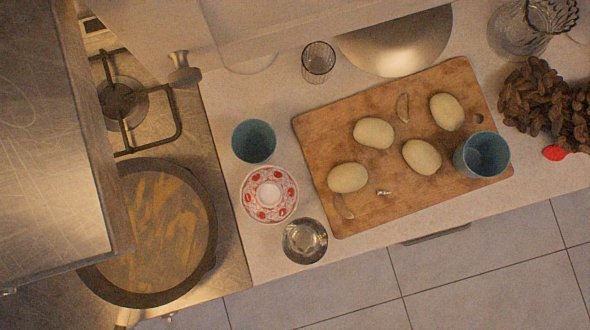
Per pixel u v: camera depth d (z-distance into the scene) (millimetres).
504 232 2076
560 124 1124
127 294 1114
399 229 1170
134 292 1124
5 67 366
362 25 655
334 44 1211
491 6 1222
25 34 375
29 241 356
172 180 1148
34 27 379
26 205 354
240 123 1075
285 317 2038
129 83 1213
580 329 2041
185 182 1148
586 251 2070
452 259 2064
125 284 1126
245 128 1128
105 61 1179
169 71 617
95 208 370
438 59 1209
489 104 1200
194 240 1136
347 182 1116
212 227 1119
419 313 2043
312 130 1171
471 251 2067
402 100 1171
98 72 1219
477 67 1208
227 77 1202
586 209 2086
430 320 2040
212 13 513
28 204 354
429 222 1172
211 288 1172
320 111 1175
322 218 1172
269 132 1133
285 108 1196
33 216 354
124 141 1161
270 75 1203
